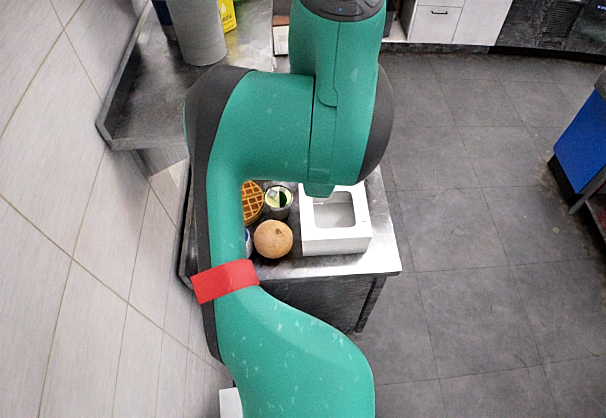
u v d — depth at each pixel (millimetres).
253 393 253
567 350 1855
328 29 258
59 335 467
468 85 2963
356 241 1021
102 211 611
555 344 1871
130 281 706
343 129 280
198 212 278
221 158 281
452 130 2668
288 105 276
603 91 1777
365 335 1868
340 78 271
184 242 1009
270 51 769
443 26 2911
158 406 786
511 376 1782
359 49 267
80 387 502
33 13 407
